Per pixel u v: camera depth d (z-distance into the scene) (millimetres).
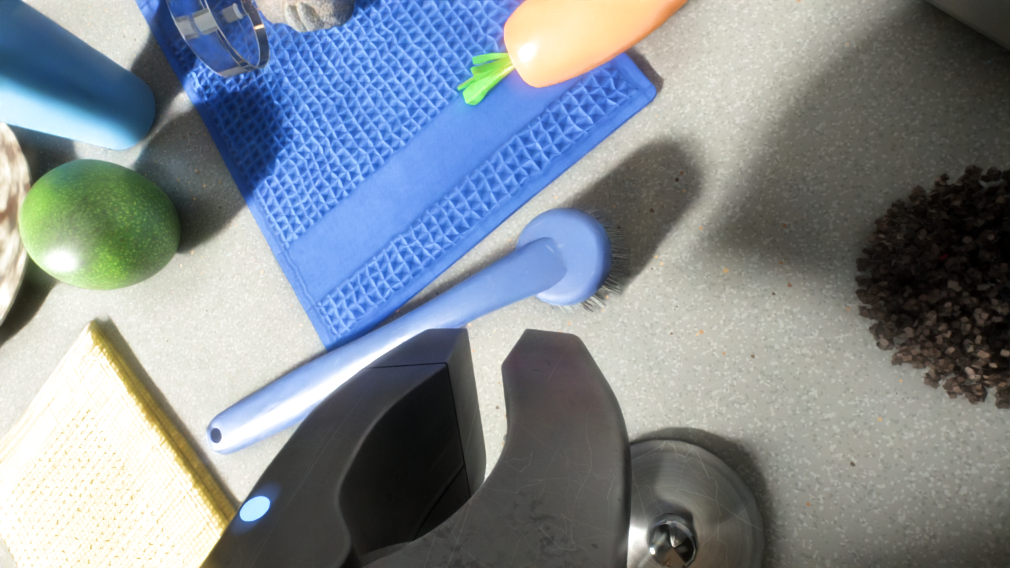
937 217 188
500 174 256
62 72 271
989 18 197
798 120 222
